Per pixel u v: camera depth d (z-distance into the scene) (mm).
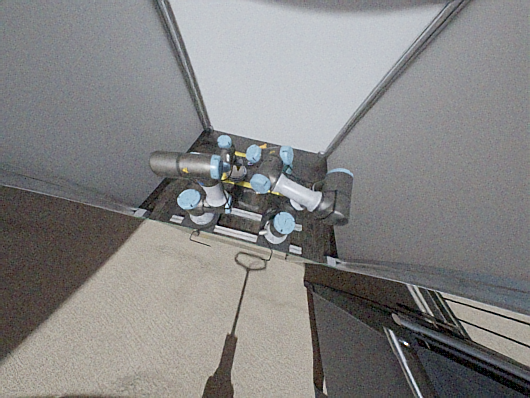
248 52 683
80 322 1099
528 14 409
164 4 654
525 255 299
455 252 350
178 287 1185
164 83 704
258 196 806
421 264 389
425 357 527
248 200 785
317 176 944
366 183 598
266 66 704
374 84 691
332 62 651
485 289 300
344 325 795
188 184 806
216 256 1322
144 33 614
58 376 1011
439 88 480
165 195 753
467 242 340
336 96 744
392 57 627
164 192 763
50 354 1047
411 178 449
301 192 322
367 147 654
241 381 997
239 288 1208
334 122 854
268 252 1384
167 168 316
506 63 395
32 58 419
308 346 1094
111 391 979
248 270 1284
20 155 422
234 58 713
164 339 1054
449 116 429
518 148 332
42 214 1447
